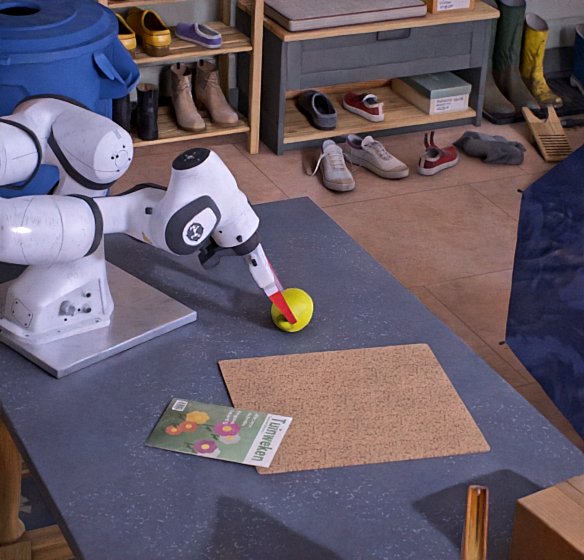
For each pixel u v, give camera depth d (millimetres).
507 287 4709
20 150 2533
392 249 4904
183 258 3072
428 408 2613
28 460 2446
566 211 3941
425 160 5401
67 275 2737
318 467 2447
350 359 2746
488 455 2502
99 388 2630
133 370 2687
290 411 2586
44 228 2393
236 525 2308
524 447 2527
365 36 5467
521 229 3997
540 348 3896
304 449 2488
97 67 4450
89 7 4571
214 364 2716
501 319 4529
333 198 5227
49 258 2424
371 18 5420
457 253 4899
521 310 3937
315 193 5256
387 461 2473
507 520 2348
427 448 2506
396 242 4950
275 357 2741
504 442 2537
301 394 2635
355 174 5413
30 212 2388
